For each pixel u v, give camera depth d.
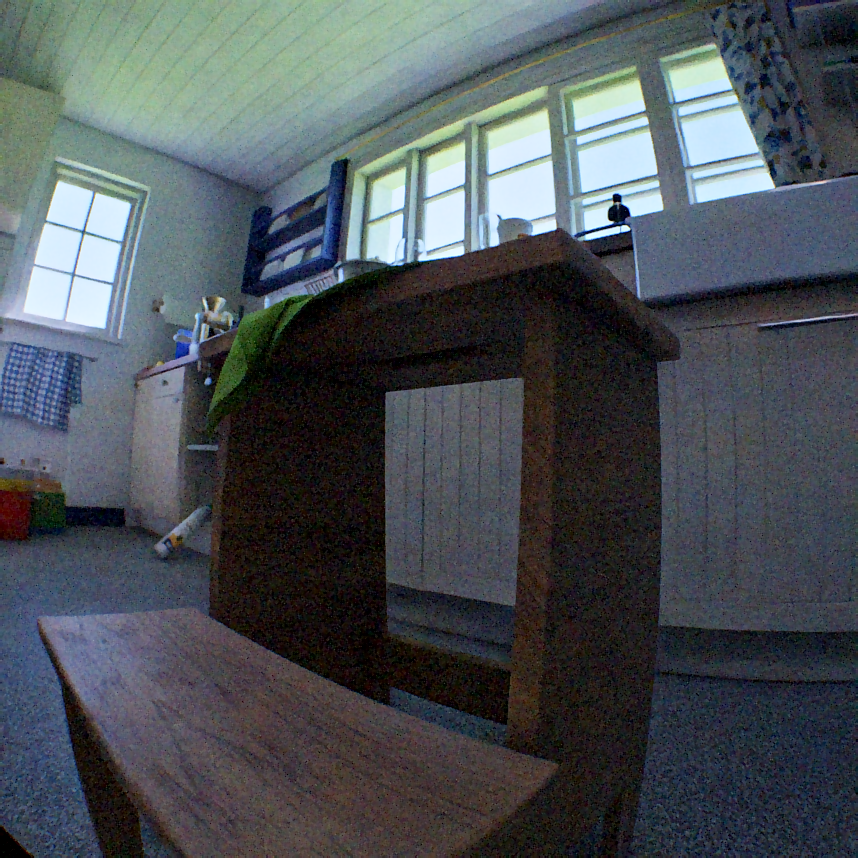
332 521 0.506
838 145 1.173
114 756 0.148
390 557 1.158
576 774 0.240
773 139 1.198
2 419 1.788
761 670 0.695
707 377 0.792
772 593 0.673
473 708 0.432
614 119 1.620
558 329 0.250
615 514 0.297
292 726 0.213
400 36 1.849
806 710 0.547
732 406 0.761
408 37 1.857
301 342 0.368
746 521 0.720
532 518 0.233
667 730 0.582
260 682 0.263
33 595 0.912
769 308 0.739
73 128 2.052
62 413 2.014
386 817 0.146
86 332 2.153
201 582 1.380
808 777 0.382
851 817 0.280
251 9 1.595
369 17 1.725
